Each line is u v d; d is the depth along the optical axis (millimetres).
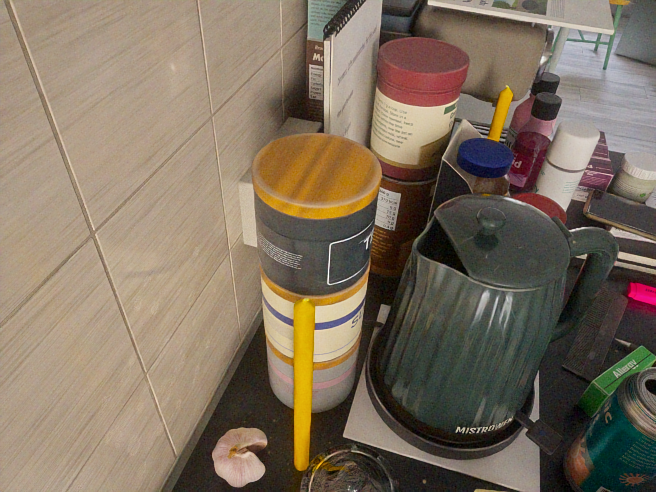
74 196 284
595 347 652
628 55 3691
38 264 270
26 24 228
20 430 287
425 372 487
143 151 336
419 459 534
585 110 3088
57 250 281
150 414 438
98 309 330
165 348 435
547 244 429
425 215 664
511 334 428
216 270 503
